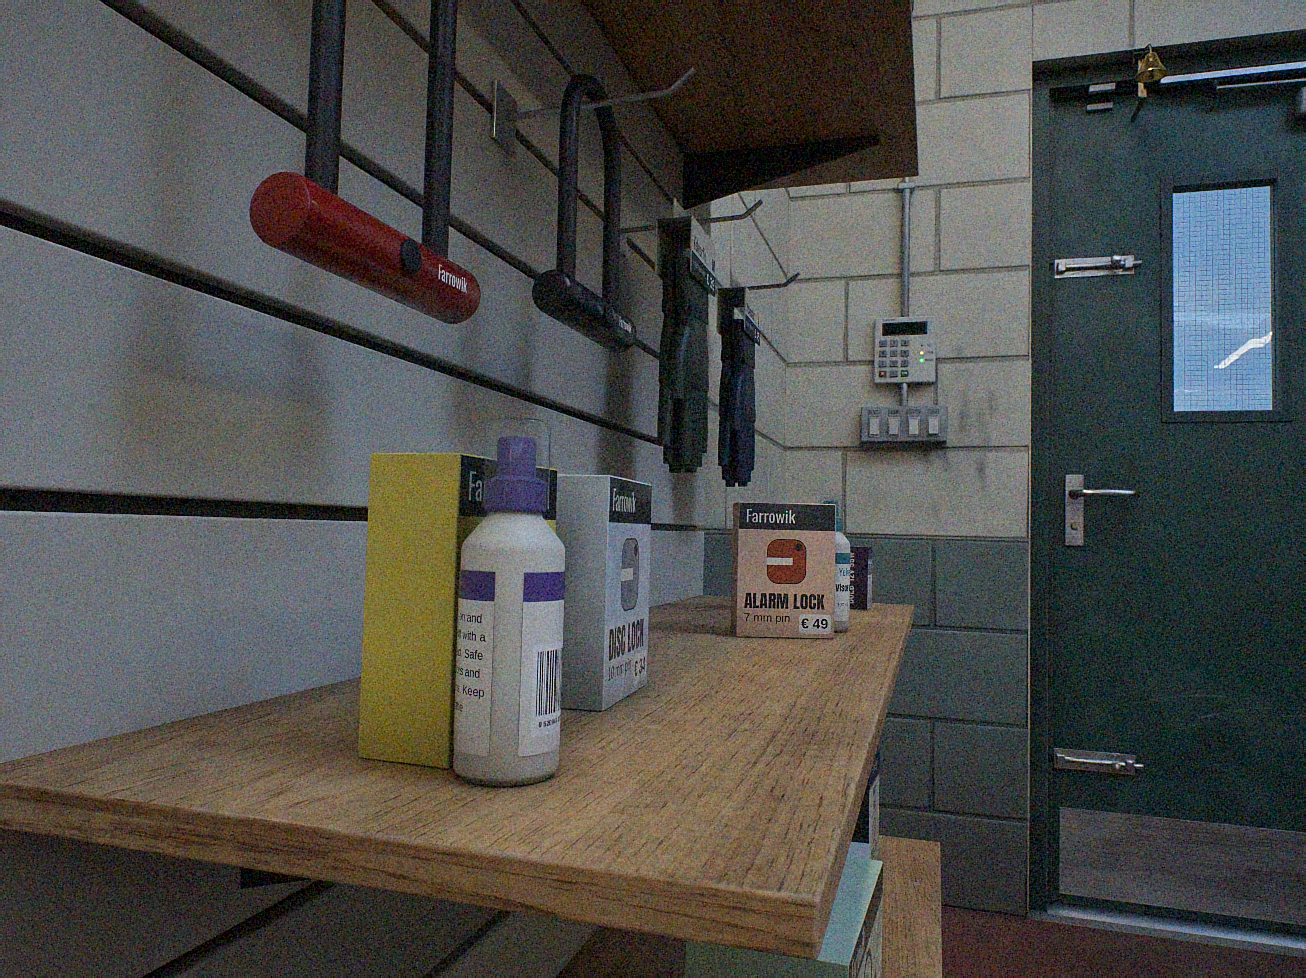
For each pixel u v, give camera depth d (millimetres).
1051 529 2287
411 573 381
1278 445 2170
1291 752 2126
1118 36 2221
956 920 2146
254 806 317
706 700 539
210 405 471
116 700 418
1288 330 2173
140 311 429
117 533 418
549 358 881
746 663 697
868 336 2356
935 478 2288
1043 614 2250
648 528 587
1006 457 2241
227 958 485
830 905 277
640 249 1151
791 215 2436
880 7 949
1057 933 2089
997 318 2266
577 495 507
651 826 306
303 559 541
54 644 388
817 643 838
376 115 607
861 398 2353
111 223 413
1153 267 2272
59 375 390
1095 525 2277
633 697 542
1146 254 2278
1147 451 2252
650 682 598
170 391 446
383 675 383
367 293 599
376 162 608
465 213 723
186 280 470
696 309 1012
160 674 442
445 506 378
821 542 878
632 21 987
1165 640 2216
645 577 581
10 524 369
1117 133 2315
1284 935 2098
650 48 1041
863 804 1196
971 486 2261
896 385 2329
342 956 580
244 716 462
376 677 384
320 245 405
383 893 623
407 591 381
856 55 1045
